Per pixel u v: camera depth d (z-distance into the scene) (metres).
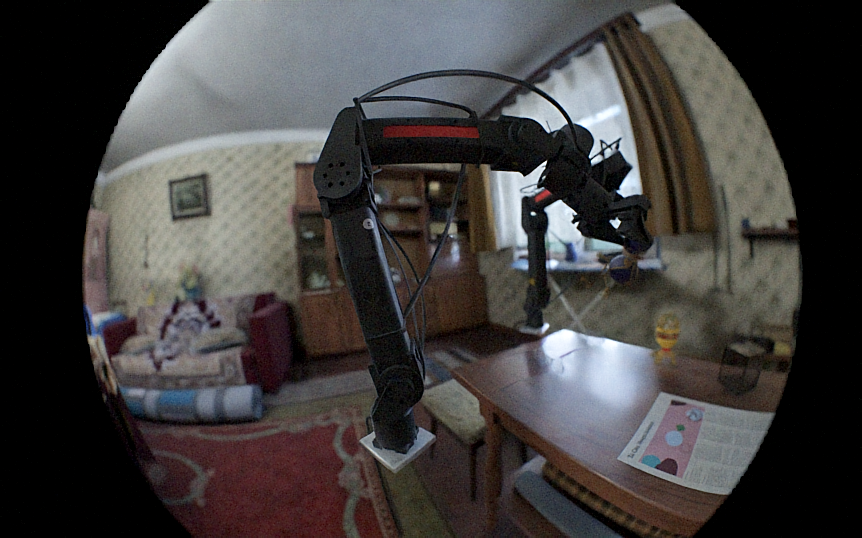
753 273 0.599
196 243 1.853
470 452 0.708
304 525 0.511
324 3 0.793
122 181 1.078
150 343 1.085
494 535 0.522
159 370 0.963
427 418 1.283
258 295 1.924
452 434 0.768
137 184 1.283
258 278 2.220
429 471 0.872
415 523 0.595
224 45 0.742
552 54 1.413
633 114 0.989
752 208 0.553
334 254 2.324
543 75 1.487
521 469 0.616
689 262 1.005
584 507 0.408
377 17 1.037
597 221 0.316
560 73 1.377
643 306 1.319
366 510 0.642
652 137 0.853
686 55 0.556
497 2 0.941
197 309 1.603
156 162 1.419
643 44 0.659
